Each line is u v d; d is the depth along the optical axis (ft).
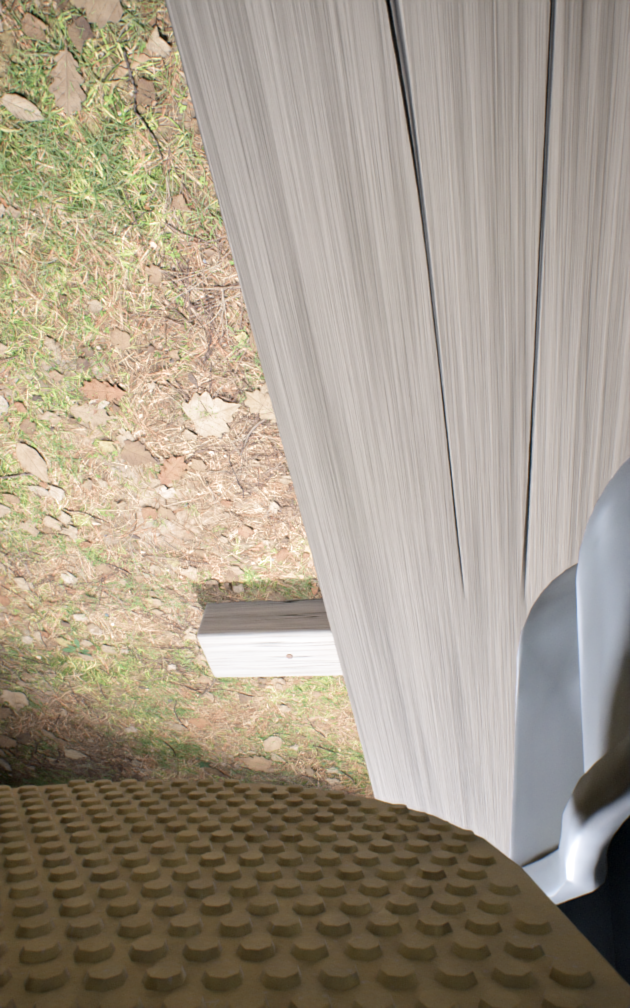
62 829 0.279
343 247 0.470
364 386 0.537
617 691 0.325
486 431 0.551
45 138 2.833
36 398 3.676
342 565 0.665
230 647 4.402
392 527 0.627
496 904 0.196
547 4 0.374
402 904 0.196
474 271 0.471
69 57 2.635
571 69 0.391
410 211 0.450
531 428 0.544
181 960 0.167
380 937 0.180
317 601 4.421
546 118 0.408
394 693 0.787
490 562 0.641
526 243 0.455
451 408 0.541
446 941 0.178
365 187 0.444
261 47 0.402
